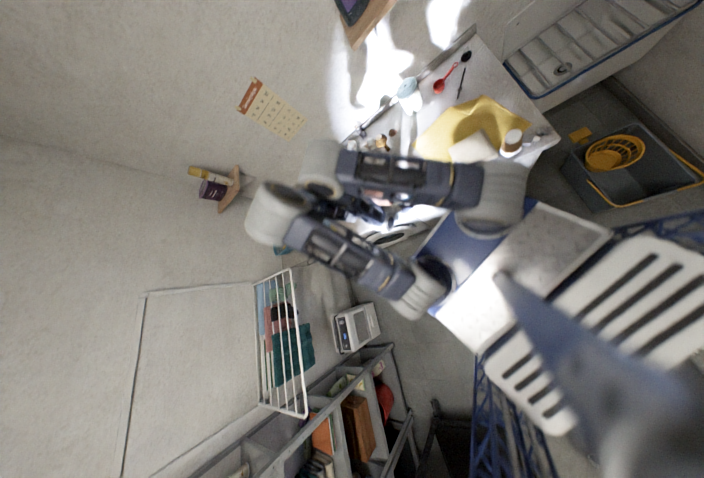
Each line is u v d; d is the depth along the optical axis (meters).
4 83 0.618
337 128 1.115
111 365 0.744
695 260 0.290
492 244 0.468
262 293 1.204
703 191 0.903
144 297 0.872
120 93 0.716
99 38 0.580
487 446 1.130
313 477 0.930
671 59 0.835
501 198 0.308
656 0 0.716
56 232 0.758
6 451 0.552
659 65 0.880
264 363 1.078
